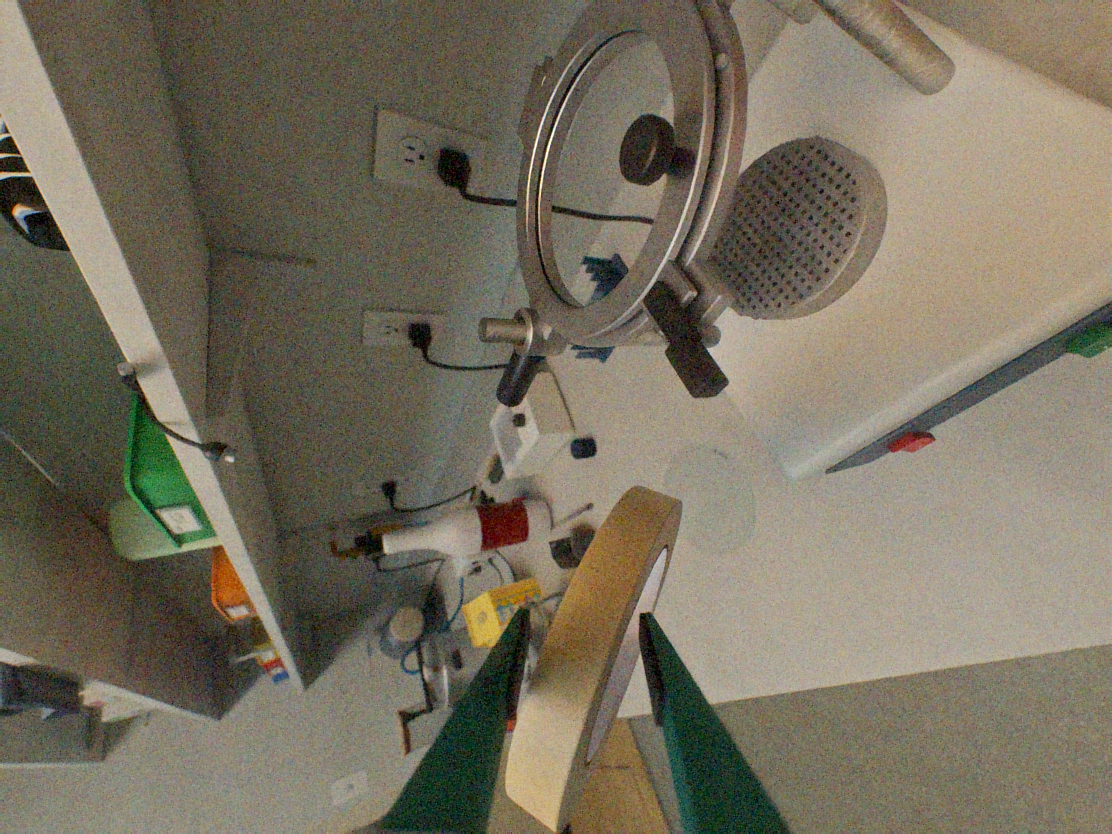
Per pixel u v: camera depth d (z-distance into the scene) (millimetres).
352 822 1424
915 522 314
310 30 347
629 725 2063
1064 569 254
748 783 80
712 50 133
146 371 271
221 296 435
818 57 250
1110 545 238
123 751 1321
